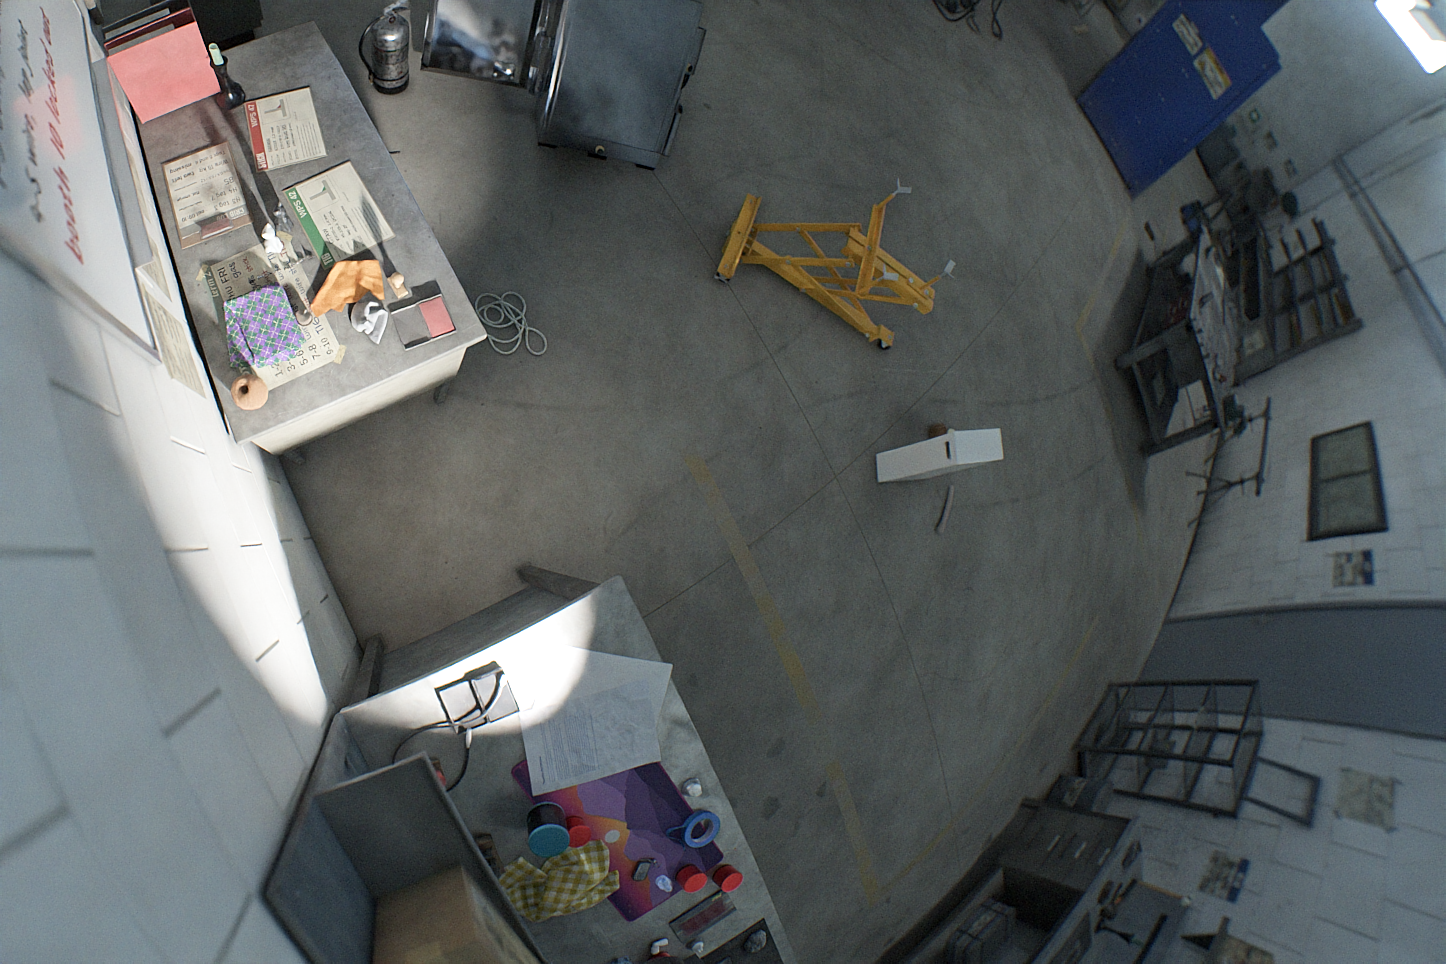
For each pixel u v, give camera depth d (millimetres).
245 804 515
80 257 845
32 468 492
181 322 1469
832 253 2499
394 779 666
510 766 1009
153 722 460
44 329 648
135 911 246
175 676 559
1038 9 3831
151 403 956
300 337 1514
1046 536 1839
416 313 1562
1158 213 2791
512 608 1621
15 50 814
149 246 1154
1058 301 2395
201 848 382
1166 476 1792
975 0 3305
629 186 2622
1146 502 1760
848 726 1633
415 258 1628
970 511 1959
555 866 893
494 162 2662
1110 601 1558
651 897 833
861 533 1974
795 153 2732
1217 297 1476
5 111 708
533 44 2595
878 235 1955
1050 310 2371
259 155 1760
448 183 2615
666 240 2513
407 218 1677
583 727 1034
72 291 748
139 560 633
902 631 1776
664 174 2653
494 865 860
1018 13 3685
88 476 607
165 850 336
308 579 1591
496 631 1434
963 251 2520
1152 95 2220
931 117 2915
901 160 2752
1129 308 2367
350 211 1683
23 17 899
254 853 455
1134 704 1002
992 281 2447
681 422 2194
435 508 2078
